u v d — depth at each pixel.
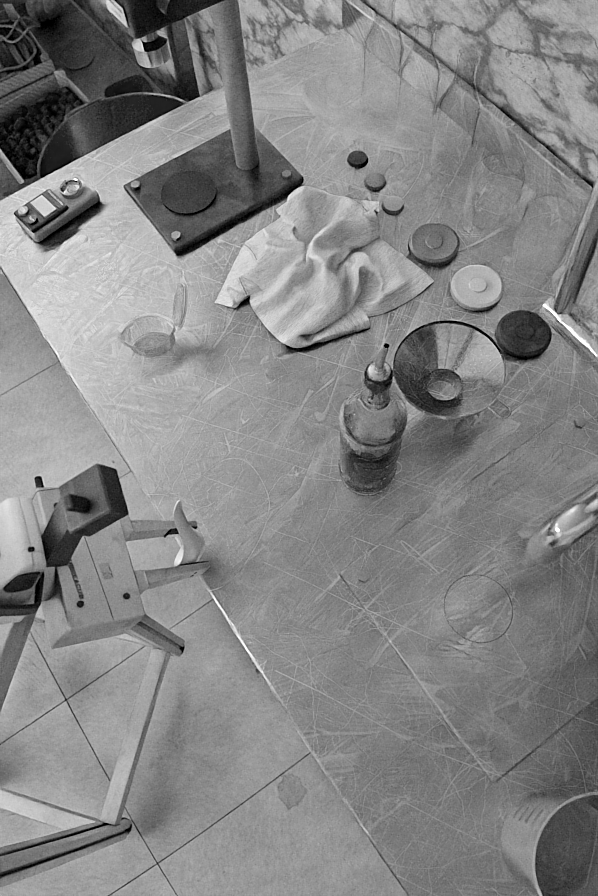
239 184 0.962
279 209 0.918
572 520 0.447
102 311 0.901
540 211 0.938
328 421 0.825
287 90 1.051
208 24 1.583
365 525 0.772
